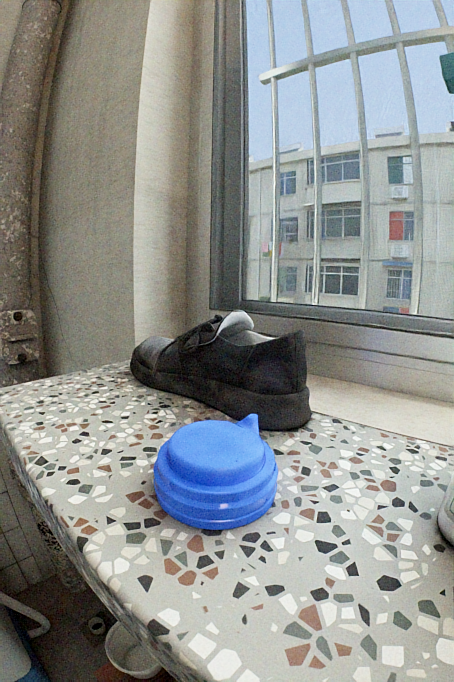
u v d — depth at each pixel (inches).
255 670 2.31
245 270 16.39
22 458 6.63
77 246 21.07
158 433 8.53
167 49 14.52
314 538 4.55
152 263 17.25
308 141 12.60
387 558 3.84
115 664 15.41
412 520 4.60
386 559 3.82
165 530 4.82
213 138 16.12
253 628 2.93
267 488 5.28
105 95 16.56
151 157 15.73
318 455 7.33
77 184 20.24
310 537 4.59
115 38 15.22
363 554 4.03
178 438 6.05
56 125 22.92
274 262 15.09
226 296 17.57
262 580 3.75
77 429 8.43
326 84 11.17
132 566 3.94
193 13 15.14
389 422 8.98
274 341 8.51
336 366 13.61
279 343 8.44
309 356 14.51
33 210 26.78
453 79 3.10
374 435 8.18
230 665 2.40
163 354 12.21
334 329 13.28
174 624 2.98
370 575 3.57
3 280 21.90
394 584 3.30
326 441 8.03
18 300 23.11
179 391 11.47
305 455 7.37
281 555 4.23
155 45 13.78
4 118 18.66
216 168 16.56
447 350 9.98
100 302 19.45
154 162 15.98
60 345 26.23
